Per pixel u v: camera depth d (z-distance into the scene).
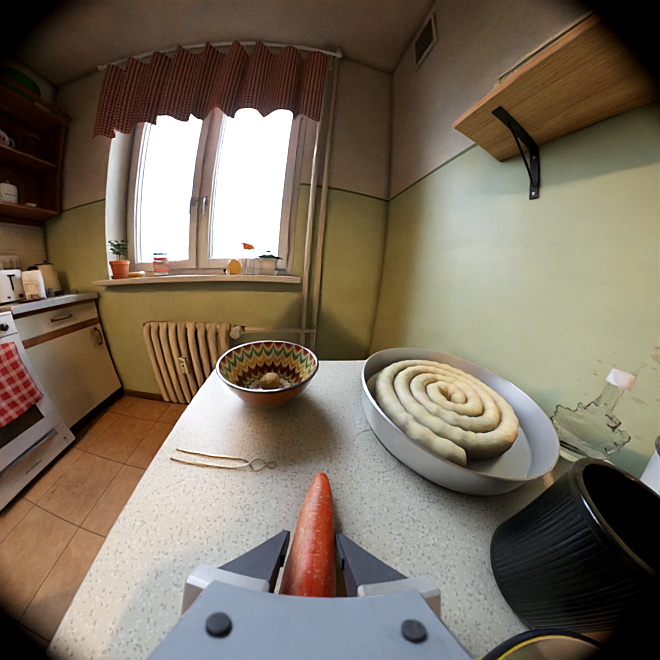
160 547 0.054
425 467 0.126
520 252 0.247
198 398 0.220
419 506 0.106
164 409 0.921
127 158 0.534
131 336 0.810
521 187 0.207
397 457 0.156
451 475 0.108
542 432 0.126
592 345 0.125
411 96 0.430
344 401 0.258
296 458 0.158
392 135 0.653
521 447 0.138
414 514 0.099
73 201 0.439
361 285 0.952
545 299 0.207
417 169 0.539
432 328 0.560
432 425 0.165
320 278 0.905
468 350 0.406
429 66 0.276
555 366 0.185
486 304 0.350
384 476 0.139
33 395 0.263
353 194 0.773
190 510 0.087
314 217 0.792
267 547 0.056
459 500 0.103
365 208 0.807
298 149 0.763
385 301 0.904
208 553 0.062
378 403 0.226
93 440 0.517
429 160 0.462
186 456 0.132
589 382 0.124
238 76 0.384
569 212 0.134
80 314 0.572
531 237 0.217
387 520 0.098
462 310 0.431
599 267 0.108
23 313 0.266
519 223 0.235
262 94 0.444
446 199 0.435
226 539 0.075
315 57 0.366
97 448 0.492
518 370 0.261
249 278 0.757
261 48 0.306
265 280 0.773
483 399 0.207
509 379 0.279
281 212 0.874
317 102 0.493
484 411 0.186
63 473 0.297
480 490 0.096
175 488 0.099
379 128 0.639
